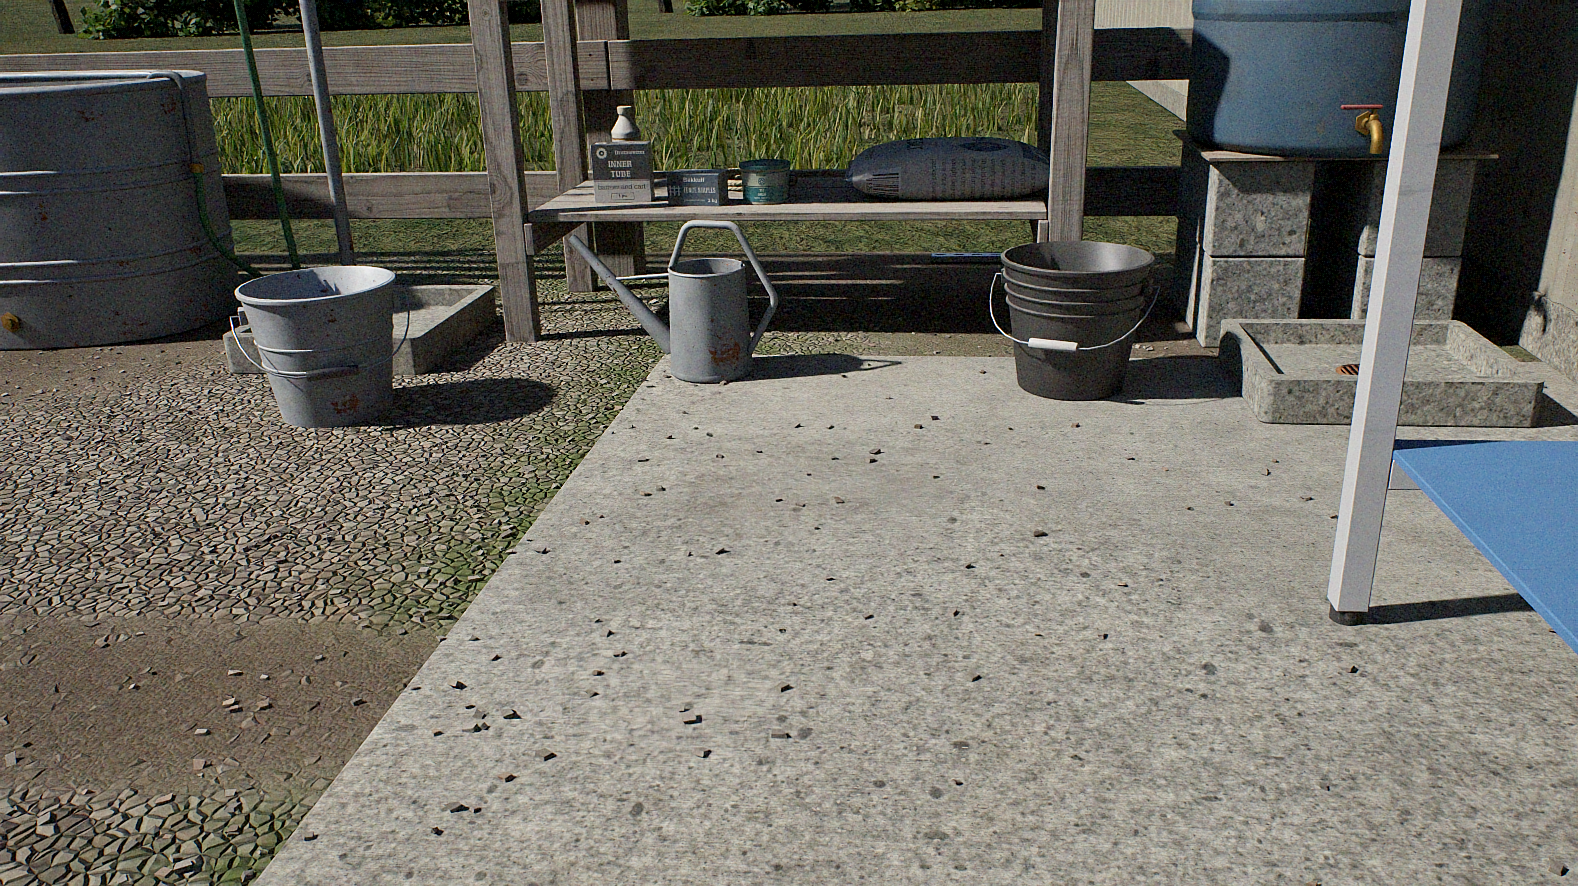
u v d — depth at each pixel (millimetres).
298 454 2143
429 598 1630
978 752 1273
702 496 1924
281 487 2003
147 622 1587
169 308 2898
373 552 1768
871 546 1739
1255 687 1373
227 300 3071
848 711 1351
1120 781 1221
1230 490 1888
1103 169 3030
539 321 2800
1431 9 1243
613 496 1934
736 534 1789
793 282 3257
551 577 1677
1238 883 1081
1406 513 1791
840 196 2785
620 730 1329
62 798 1243
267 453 2153
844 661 1450
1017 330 2315
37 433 2290
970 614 1547
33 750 1326
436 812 1206
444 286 2958
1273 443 2067
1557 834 1129
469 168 4680
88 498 1987
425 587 1660
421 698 1400
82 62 3265
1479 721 1299
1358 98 2307
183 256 2904
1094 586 1607
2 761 1309
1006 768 1246
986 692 1379
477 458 2108
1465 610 1521
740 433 2186
